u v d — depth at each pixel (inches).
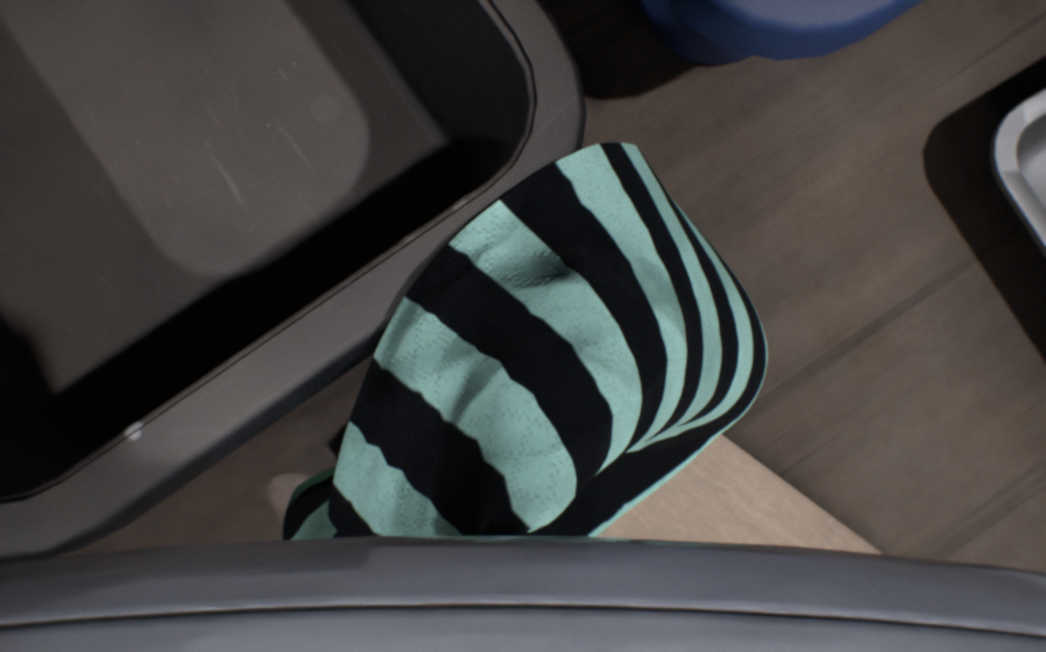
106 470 10.98
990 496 15.77
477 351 10.14
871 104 16.36
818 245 16.07
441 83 14.69
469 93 13.94
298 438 15.38
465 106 14.39
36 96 15.64
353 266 15.58
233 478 15.27
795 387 15.81
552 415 9.51
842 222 16.13
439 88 14.90
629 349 10.51
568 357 10.04
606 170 11.78
